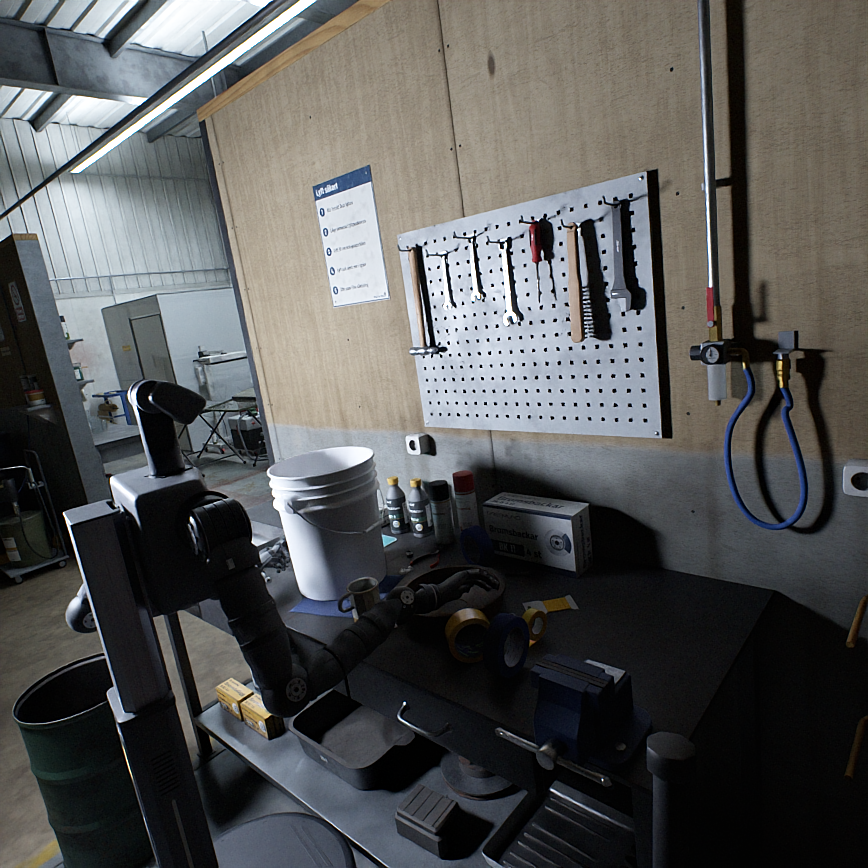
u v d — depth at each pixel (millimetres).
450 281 1780
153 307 8273
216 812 2140
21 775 2474
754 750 1461
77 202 9212
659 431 1471
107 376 9620
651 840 997
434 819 1648
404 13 1669
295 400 2498
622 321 1462
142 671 1248
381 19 1725
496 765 1191
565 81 1422
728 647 1217
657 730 1025
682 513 1504
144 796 1275
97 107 8589
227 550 1105
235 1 6355
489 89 1557
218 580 1115
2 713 2928
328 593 1648
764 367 1296
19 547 4606
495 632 1190
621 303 1430
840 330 1189
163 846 1302
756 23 1153
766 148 1193
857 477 1215
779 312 1251
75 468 4745
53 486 5307
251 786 2238
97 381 9514
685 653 1217
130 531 1232
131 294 9837
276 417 2627
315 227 2141
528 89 1488
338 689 1531
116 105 8660
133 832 1946
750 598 1379
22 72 6204
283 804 2134
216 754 2434
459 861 1616
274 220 2285
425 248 1811
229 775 2309
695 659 1195
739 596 1394
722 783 1625
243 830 1726
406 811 1689
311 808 1861
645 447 1524
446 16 1585
